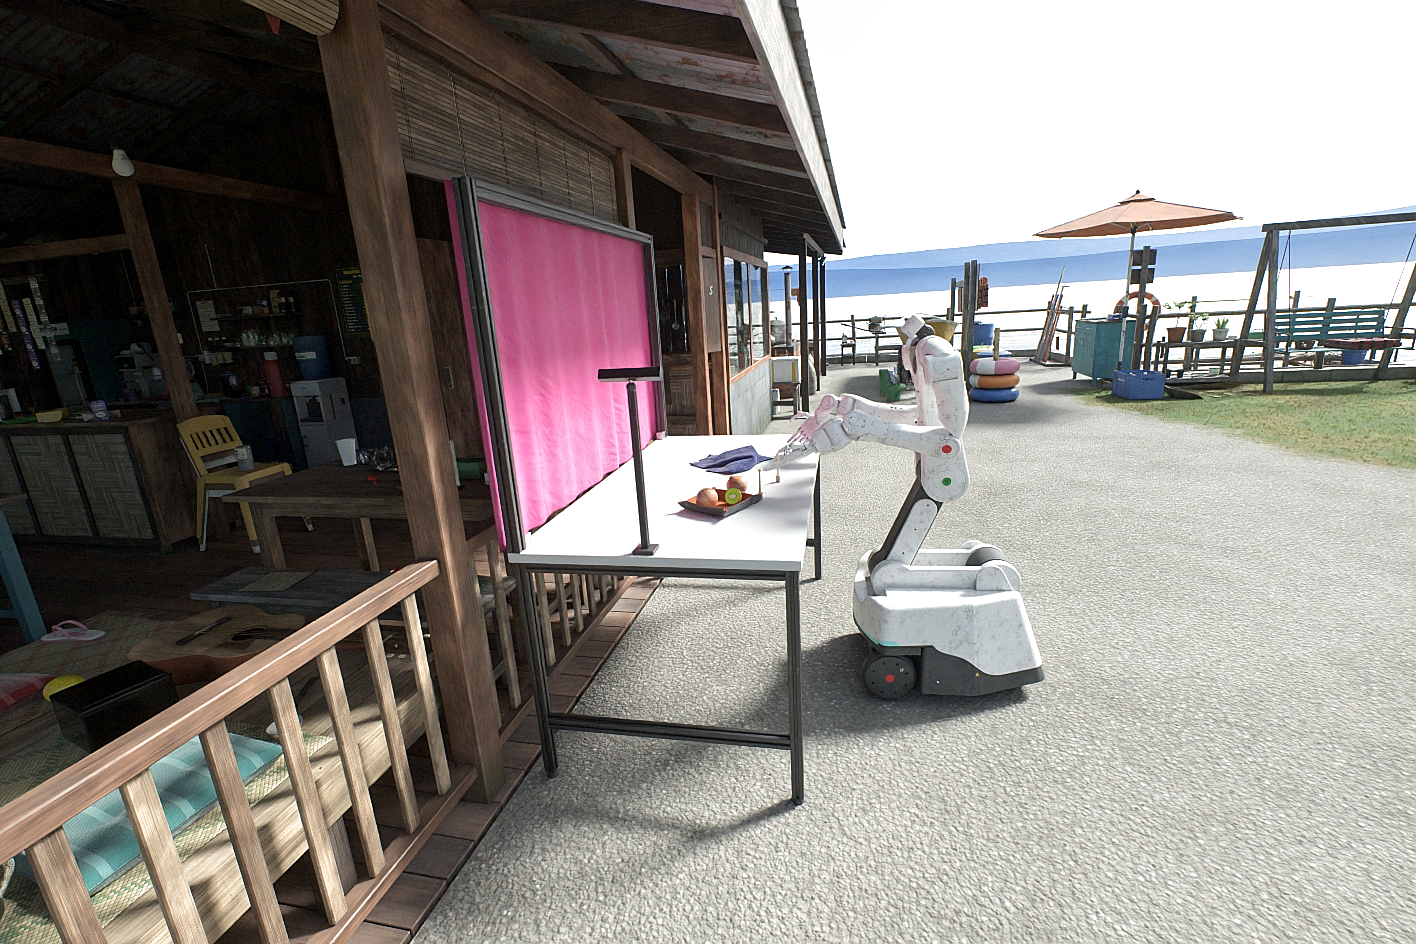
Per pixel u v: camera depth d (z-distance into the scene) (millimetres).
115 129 5036
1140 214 7343
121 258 6333
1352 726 2003
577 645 2544
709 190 4723
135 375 6429
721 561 1672
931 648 2186
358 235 1515
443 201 5382
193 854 1260
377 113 1458
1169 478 4583
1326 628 2555
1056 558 3369
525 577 1827
